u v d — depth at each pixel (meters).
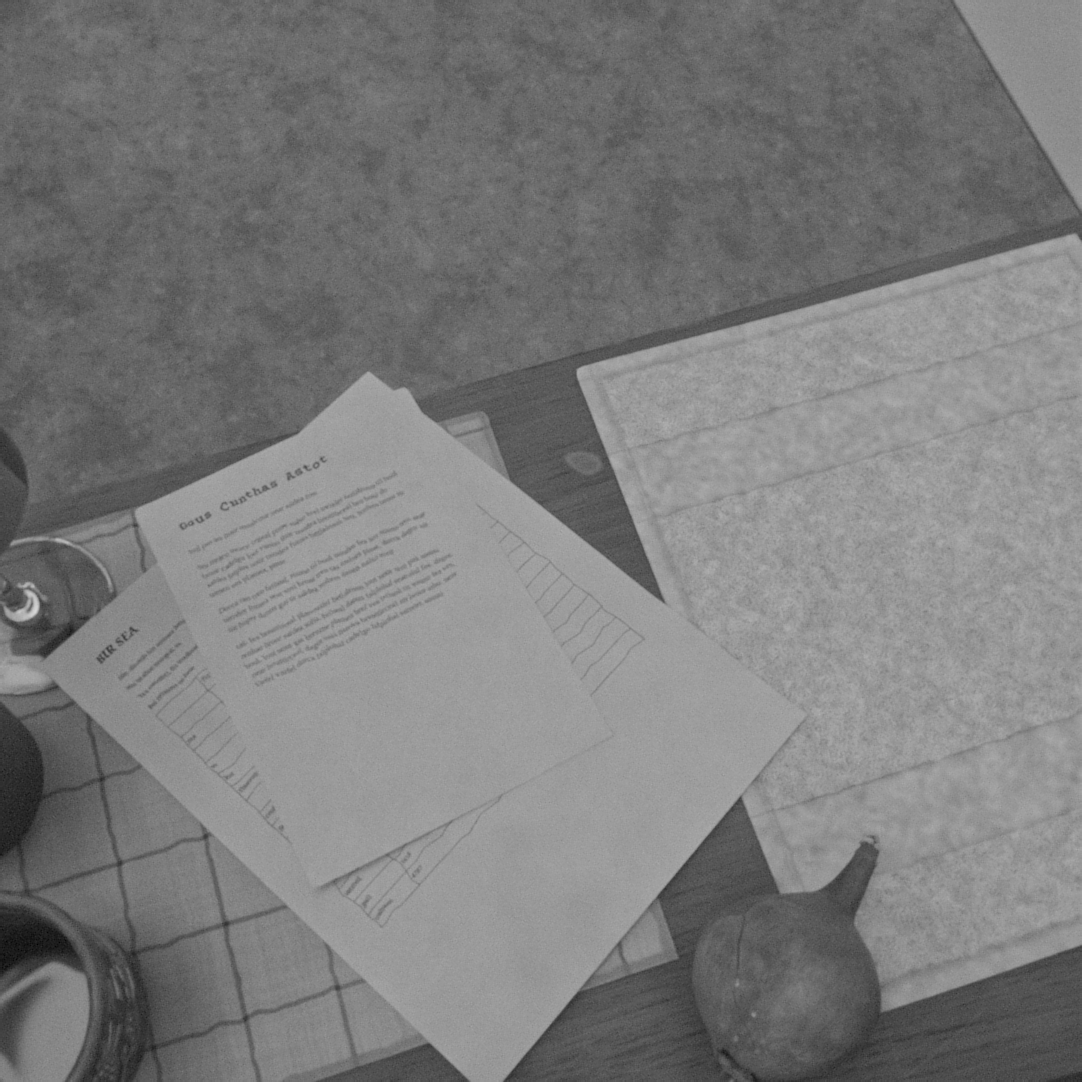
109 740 0.610
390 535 0.650
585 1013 0.564
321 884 0.576
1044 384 0.686
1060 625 0.632
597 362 0.694
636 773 0.604
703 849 0.592
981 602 0.637
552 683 0.619
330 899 0.581
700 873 0.587
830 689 0.619
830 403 0.681
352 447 0.671
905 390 0.684
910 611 0.635
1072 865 0.587
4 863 0.588
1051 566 0.645
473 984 0.566
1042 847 0.590
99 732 0.612
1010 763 0.605
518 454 0.672
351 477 0.663
